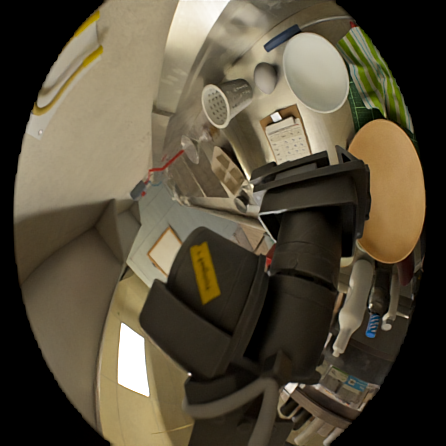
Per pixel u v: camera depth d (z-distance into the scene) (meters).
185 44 0.135
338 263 0.057
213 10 0.072
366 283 0.220
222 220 3.150
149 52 0.131
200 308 0.059
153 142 0.553
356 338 0.425
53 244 0.165
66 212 0.208
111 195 0.617
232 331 0.054
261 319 0.065
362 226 0.064
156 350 1.996
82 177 0.225
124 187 0.784
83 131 0.132
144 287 3.591
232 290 0.059
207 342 0.050
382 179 0.115
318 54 0.110
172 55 0.155
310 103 0.198
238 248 0.078
